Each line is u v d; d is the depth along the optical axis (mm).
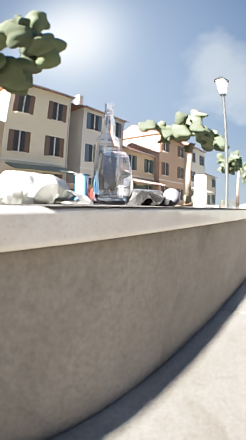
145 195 680
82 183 729
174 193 821
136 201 718
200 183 1034
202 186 1033
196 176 1044
